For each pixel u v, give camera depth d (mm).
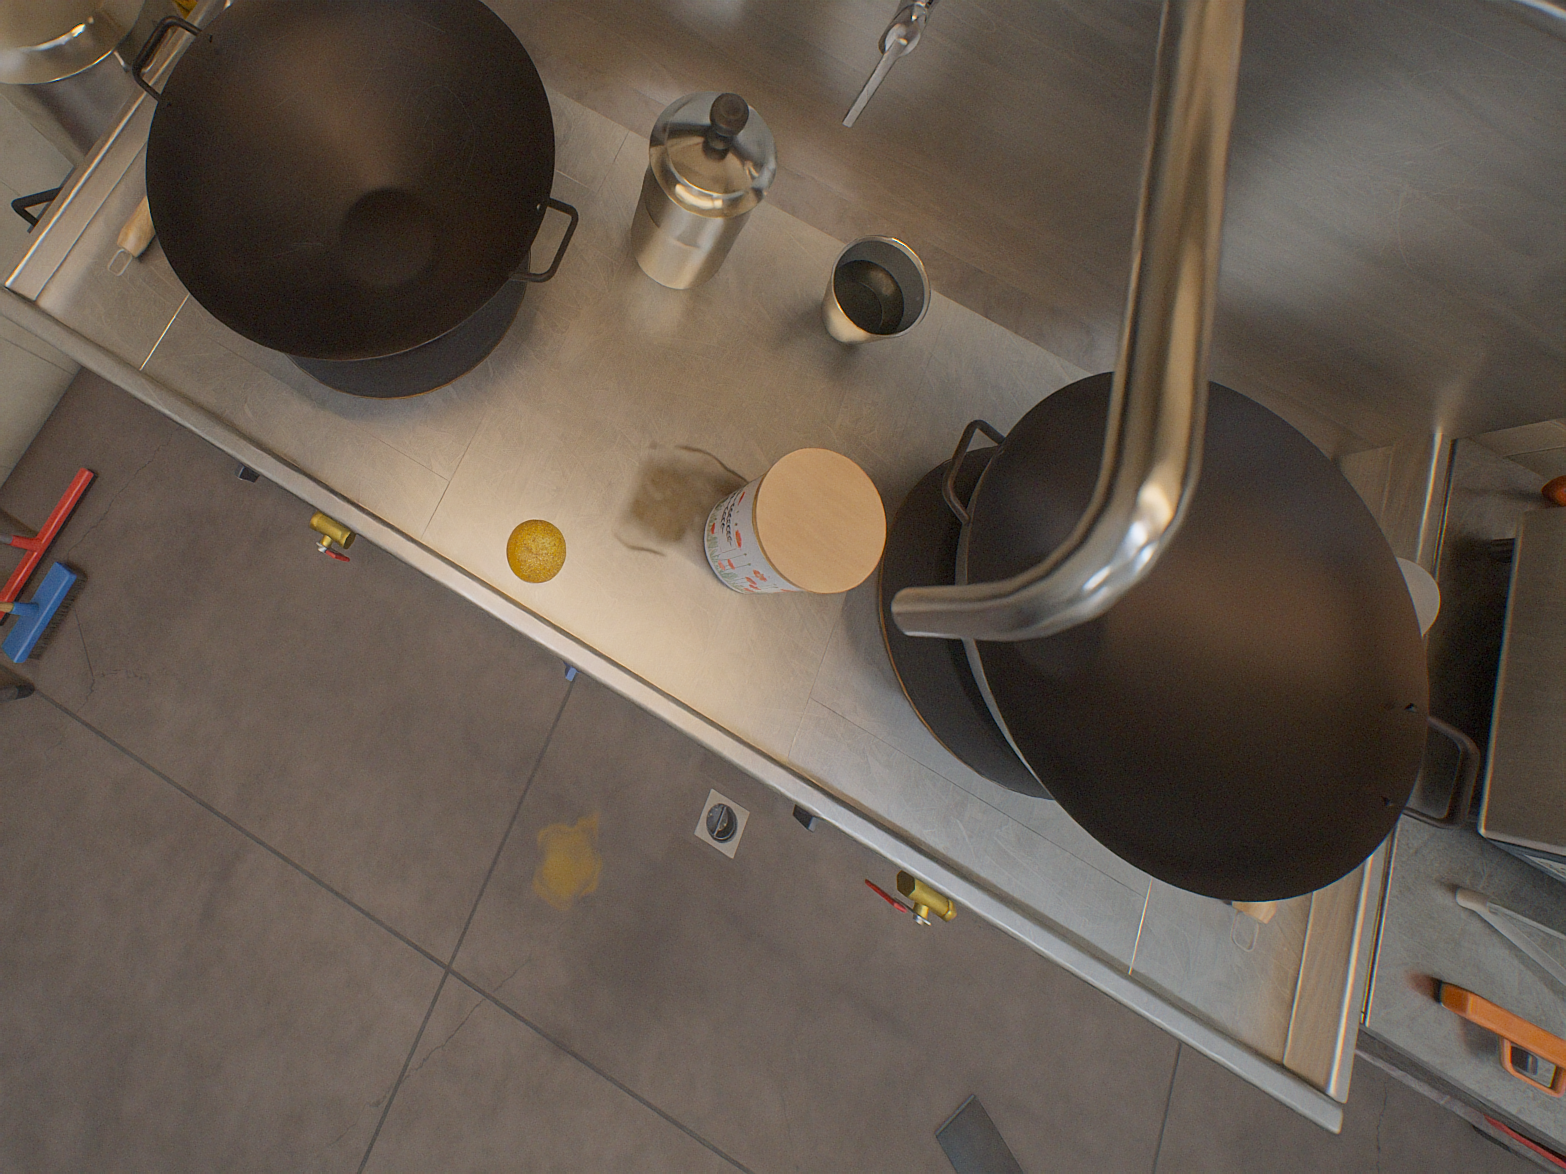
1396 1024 532
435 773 1319
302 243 625
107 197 683
